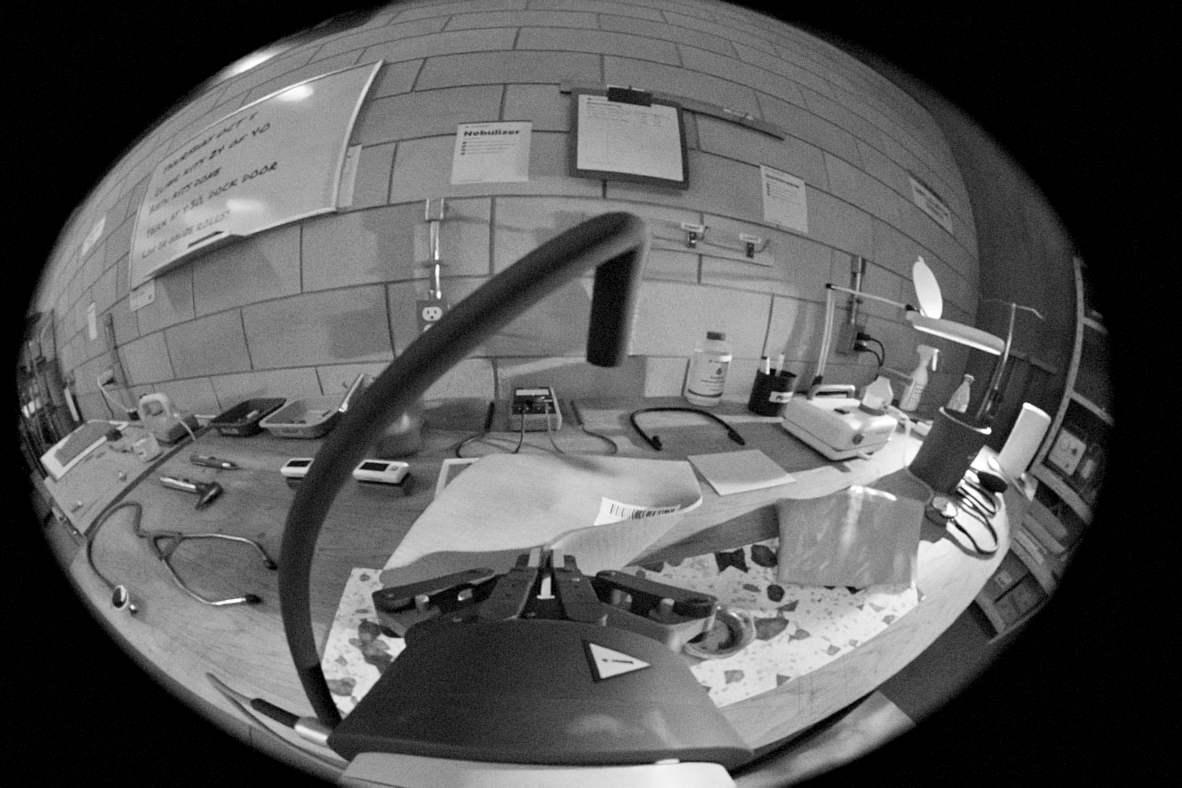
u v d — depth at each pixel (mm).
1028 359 419
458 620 77
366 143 353
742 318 645
